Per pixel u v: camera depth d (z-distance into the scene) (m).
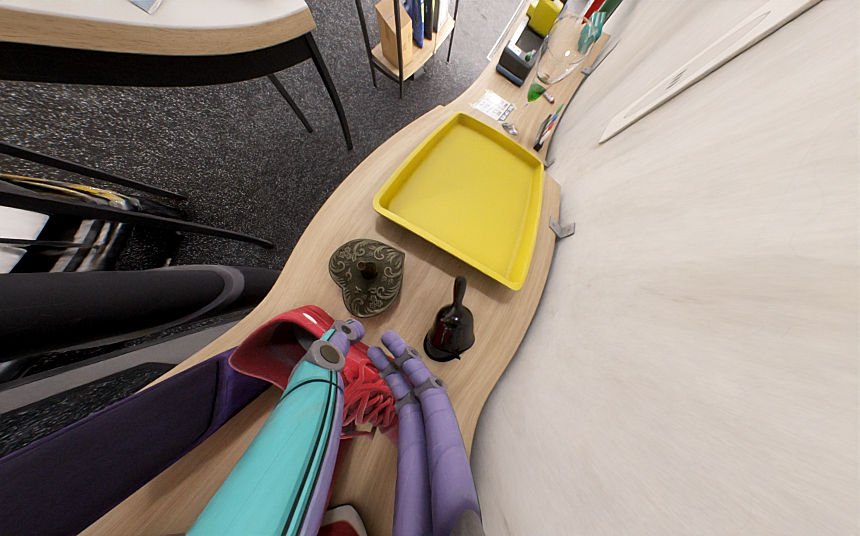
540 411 0.154
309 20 0.706
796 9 0.238
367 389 0.118
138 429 0.113
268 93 1.413
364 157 1.393
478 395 0.197
